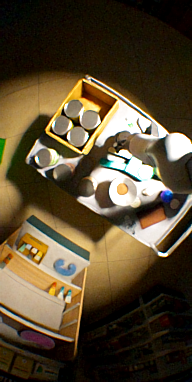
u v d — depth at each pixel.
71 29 1.024
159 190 0.622
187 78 1.181
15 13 0.798
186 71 1.155
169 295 1.658
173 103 1.276
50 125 0.466
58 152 0.587
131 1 0.762
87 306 2.019
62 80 1.230
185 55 1.087
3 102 1.265
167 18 0.821
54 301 1.087
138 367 0.819
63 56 1.146
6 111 1.295
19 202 1.551
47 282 1.083
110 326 1.803
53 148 0.582
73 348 0.525
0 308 0.513
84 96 0.524
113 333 1.956
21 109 1.299
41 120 1.338
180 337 0.947
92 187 0.528
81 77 1.225
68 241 1.606
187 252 1.719
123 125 0.559
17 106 1.288
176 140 0.178
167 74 1.188
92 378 0.922
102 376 0.924
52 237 1.476
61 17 0.939
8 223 1.624
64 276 1.490
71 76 1.220
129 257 1.715
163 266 1.769
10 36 0.976
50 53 1.126
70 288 1.093
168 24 0.923
